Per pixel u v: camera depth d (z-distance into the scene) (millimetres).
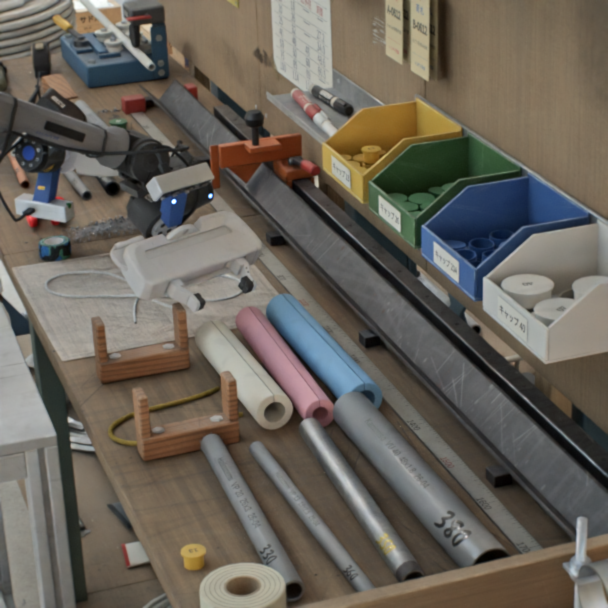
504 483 1849
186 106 3159
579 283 1770
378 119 2255
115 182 2768
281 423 1994
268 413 2011
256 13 2948
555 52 1871
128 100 3186
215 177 2757
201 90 3331
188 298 2118
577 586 1525
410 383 2094
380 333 2155
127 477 1899
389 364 2146
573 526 1767
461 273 1852
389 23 2256
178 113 3169
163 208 2171
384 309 2268
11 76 3477
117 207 2723
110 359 2121
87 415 2045
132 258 2114
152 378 2133
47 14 3779
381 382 2094
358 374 2016
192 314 2312
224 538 1771
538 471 1856
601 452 1863
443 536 1703
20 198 2437
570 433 1907
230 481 1834
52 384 2636
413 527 1778
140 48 3414
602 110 1789
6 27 3695
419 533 1766
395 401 2045
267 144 2730
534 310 1712
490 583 1575
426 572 1697
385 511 1810
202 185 2163
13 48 3722
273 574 1614
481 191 1951
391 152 2115
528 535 1751
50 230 2637
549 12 1868
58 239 2537
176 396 2084
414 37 2179
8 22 3720
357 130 2250
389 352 2179
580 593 1525
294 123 2843
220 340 2123
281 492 1840
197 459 1932
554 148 1914
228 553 1743
